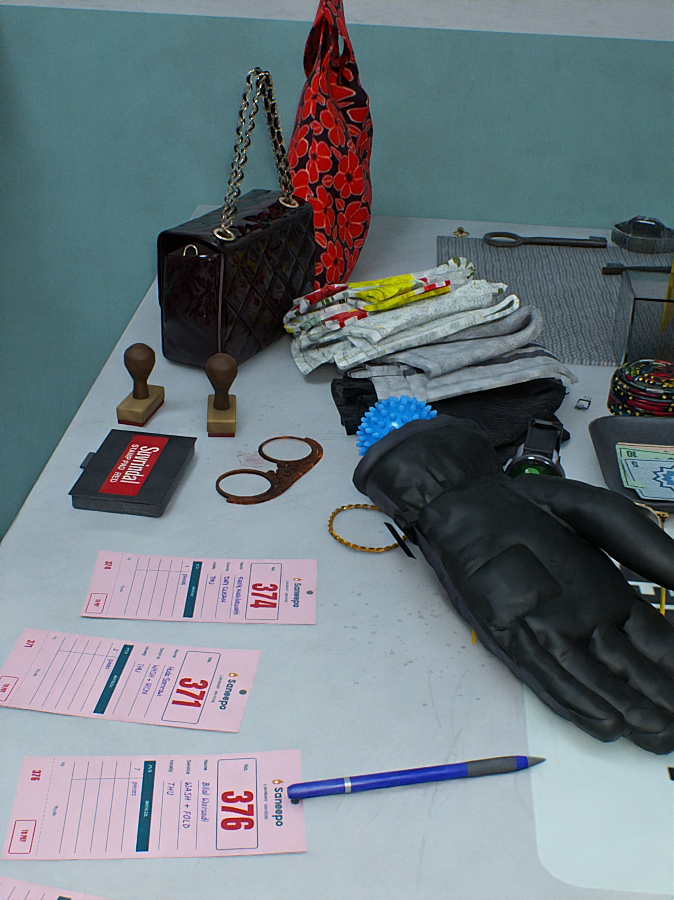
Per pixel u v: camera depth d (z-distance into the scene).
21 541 0.875
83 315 1.693
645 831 0.651
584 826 0.653
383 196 1.589
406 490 0.794
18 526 0.893
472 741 0.709
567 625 0.726
